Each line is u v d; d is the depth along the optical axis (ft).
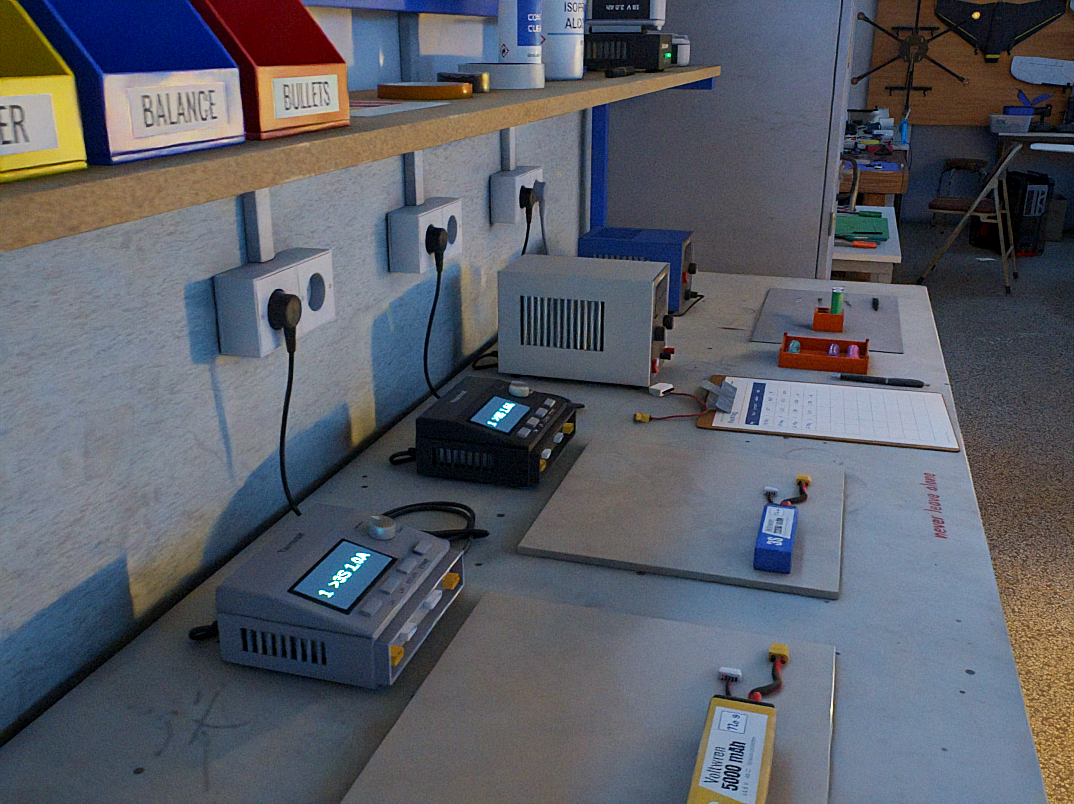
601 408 4.573
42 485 2.526
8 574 2.449
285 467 3.654
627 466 3.879
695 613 2.946
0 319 2.348
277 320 3.178
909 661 2.724
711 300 6.464
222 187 1.551
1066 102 24.531
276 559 2.735
